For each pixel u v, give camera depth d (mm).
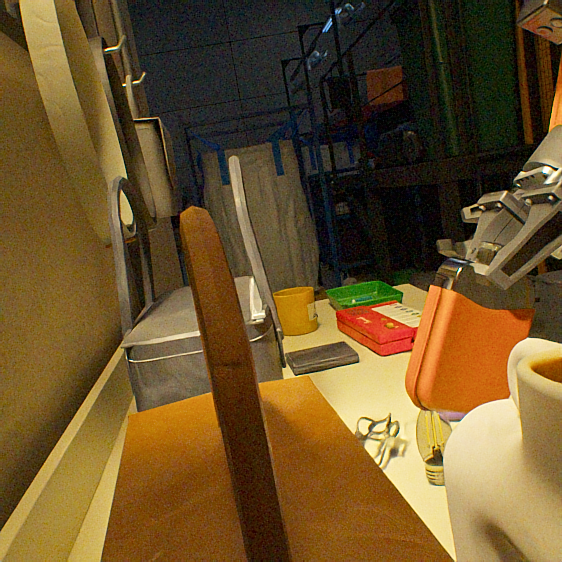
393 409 775
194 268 166
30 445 623
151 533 213
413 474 605
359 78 22096
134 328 501
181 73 21435
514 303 486
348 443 258
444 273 460
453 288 450
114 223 491
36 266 753
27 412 632
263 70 21706
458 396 477
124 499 243
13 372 614
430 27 3474
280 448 261
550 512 249
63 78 606
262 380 456
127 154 910
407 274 5698
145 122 1177
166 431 306
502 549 310
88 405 747
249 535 152
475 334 471
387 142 4608
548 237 453
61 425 734
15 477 571
